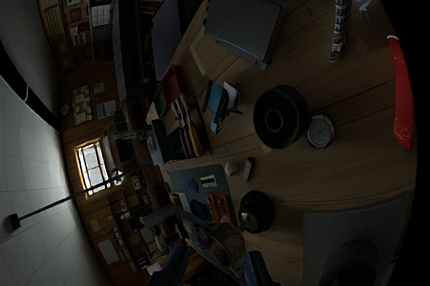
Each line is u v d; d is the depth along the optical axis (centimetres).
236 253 20.6
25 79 67.7
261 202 26.8
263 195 27.6
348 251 7.9
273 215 25.5
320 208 16.0
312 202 17.5
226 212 41.2
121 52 54.1
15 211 38.1
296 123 15.6
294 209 21.3
